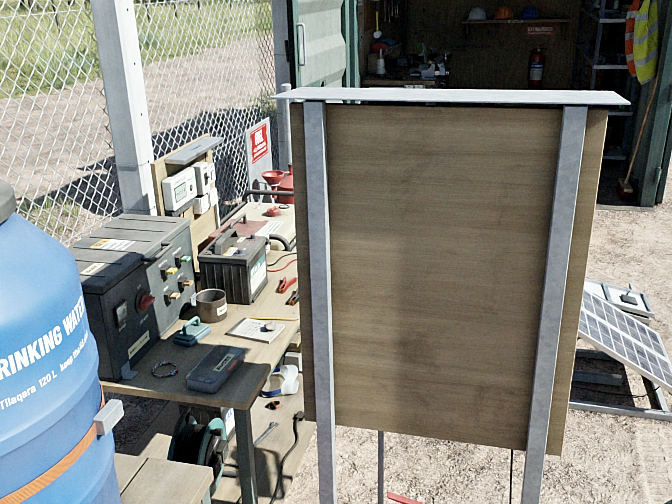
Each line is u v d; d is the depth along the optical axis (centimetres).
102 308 174.6
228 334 205.7
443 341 150.5
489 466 253.8
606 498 237.7
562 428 151.7
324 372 158.1
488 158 132.3
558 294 136.5
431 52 710.8
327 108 136.3
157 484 149.5
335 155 139.7
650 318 325.9
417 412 159.7
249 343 201.2
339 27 498.7
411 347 153.2
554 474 249.3
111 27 249.0
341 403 164.1
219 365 182.8
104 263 184.8
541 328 140.3
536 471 154.3
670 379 276.1
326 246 145.3
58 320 107.0
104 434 120.6
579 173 126.5
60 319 107.5
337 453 262.5
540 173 131.0
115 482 132.9
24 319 100.0
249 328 207.7
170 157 223.2
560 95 132.3
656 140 497.1
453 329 148.8
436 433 160.7
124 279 182.4
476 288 143.6
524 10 729.5
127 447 269.1
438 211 139.0
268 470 229.8
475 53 777.9
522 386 150.1
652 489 241.4
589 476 248.0
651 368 275.7
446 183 136.3
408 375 156.3
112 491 129.6
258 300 227.5
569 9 737.3
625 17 574.5
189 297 222.7
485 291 143.4
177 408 263.9
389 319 151.7
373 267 147.6
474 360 150.5
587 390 297.7
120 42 250.4
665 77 479.8
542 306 138.5
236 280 221.4
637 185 556.5
